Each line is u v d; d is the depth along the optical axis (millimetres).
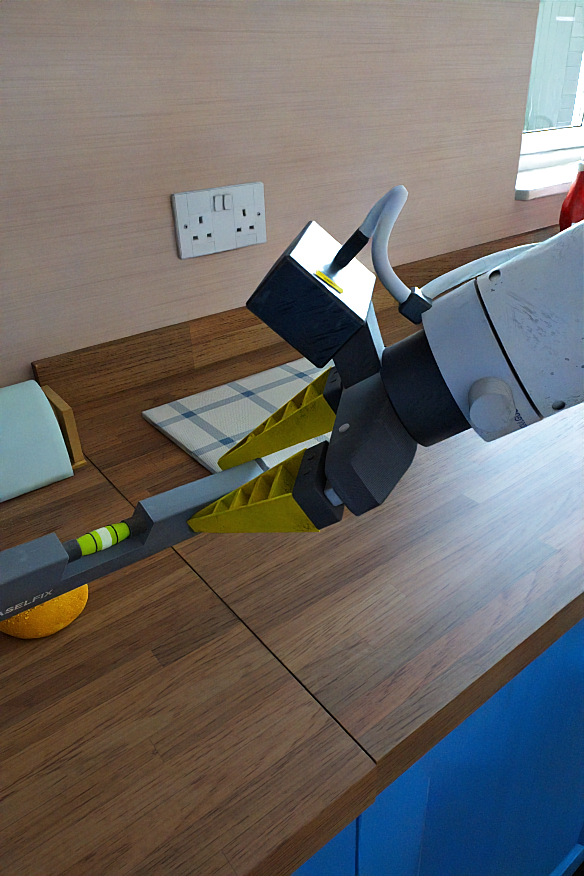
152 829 355
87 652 468
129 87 747
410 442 301
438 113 1063
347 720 411
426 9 968
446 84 1050
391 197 280
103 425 785
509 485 638
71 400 829
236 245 907
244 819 358
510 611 489
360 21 905
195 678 444
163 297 877
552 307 257
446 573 529
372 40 929
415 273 1148
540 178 1368
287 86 873
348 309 271
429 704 419
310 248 287
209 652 464
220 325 929
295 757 390
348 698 425
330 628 480
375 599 505
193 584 528
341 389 361
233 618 493
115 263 817
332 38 888
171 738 404
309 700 425
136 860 341
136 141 775
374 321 311
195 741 402
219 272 917
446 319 282
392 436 290
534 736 654
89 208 771
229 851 343
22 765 392
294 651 462
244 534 584
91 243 788
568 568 528
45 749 401
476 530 577
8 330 766
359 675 441
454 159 1128
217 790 373
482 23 1048
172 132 798
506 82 1136
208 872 334
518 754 643
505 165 1220
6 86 671
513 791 684
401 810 479
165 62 761
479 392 263
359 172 1007
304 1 841
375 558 548
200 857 341
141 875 334
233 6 786
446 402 291
